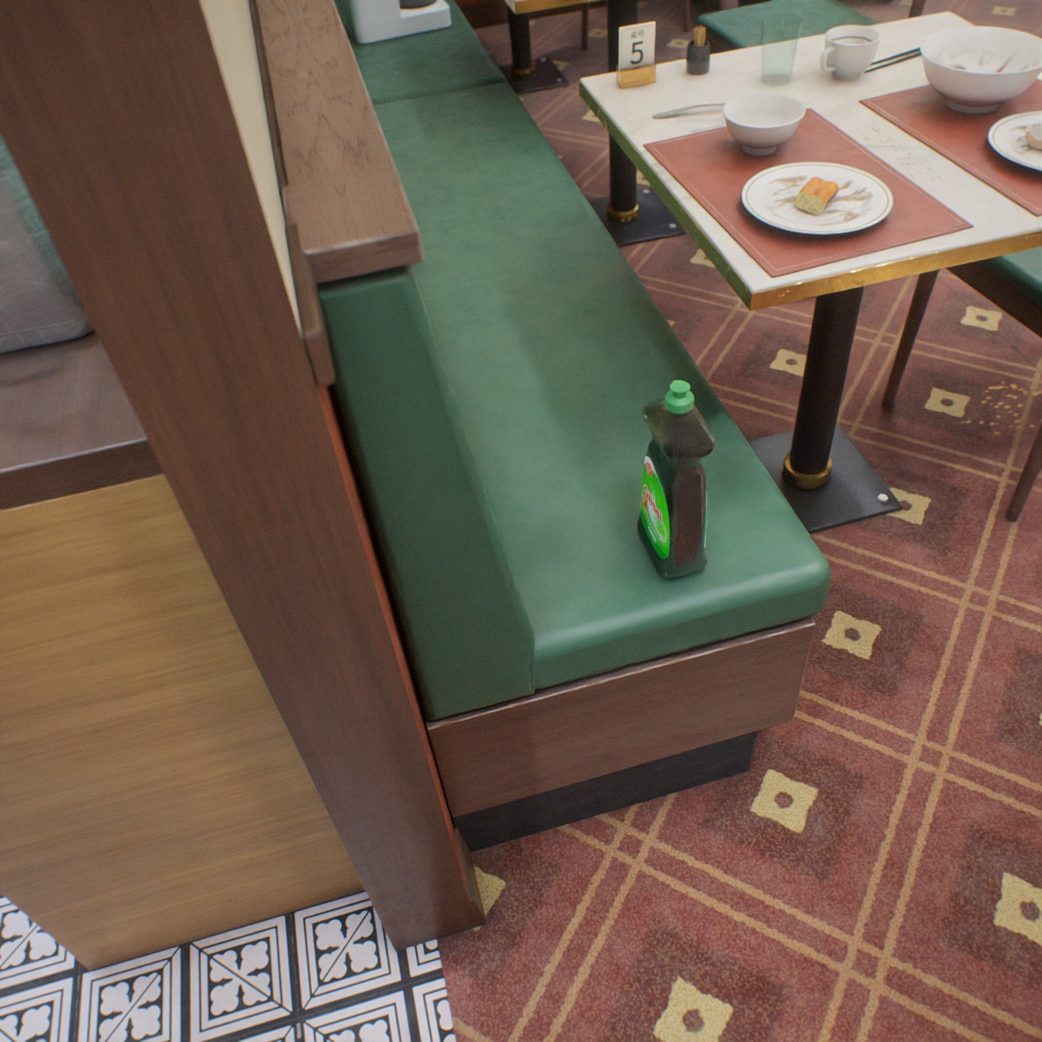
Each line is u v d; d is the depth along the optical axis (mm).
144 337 594
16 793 1029
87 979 1338
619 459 1349
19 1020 1306
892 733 1518
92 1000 1317
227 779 1115
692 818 1441
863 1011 1237
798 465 1872
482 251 1784
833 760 1492
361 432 832
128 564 849
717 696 1304
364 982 1308
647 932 1327
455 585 1005
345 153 816
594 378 1485
